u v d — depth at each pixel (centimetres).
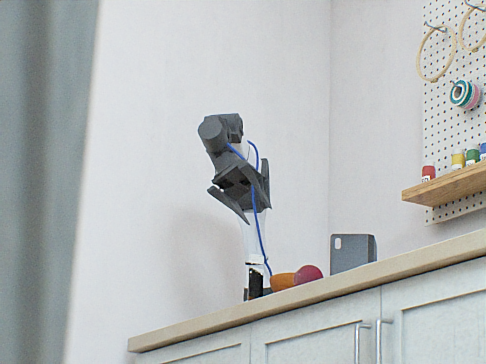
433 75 316.7
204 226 330.6
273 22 360.5
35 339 33.5
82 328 304.6
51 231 34.0
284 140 351.9
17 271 32.6
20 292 32.9
